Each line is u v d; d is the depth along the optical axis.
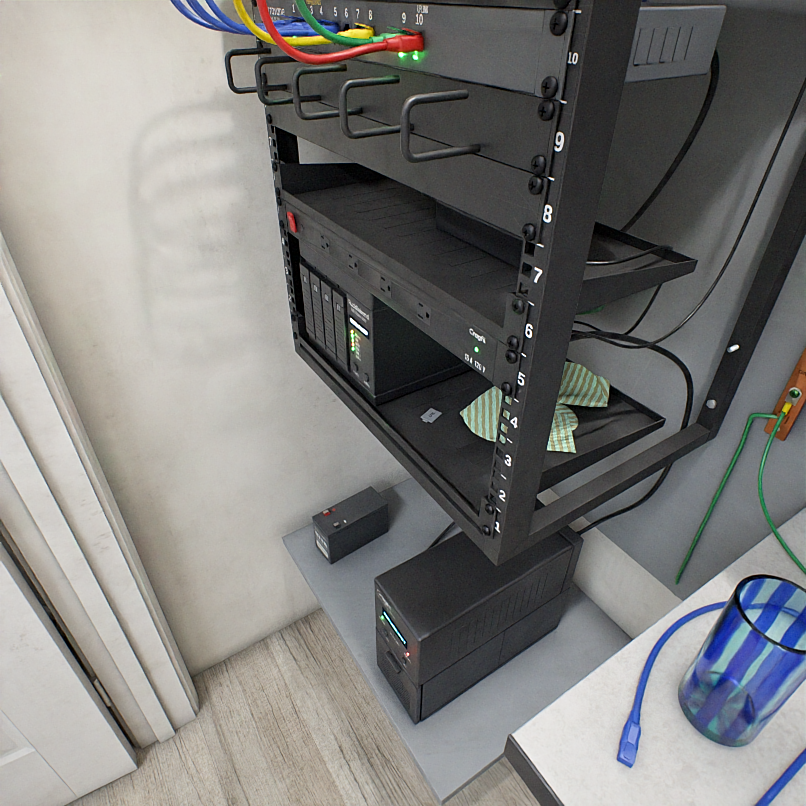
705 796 0.429
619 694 0.490
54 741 1.028
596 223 0.644
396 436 0.690
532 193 0.374
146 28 0.687
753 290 0.631
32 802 1.091
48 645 0.901
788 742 0.460
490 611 0.863
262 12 0.357
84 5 0.645
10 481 0.775
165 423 0.976
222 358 0.972
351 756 1.228
